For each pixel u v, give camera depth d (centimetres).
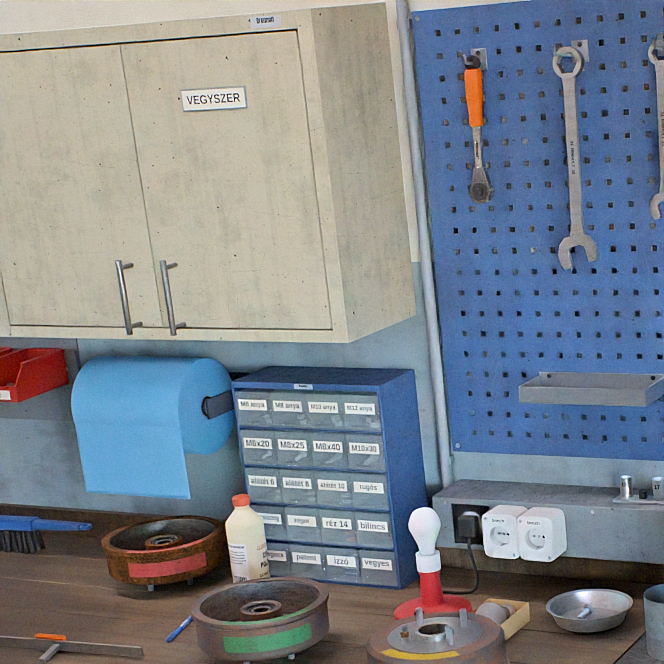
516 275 295.2
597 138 280.6
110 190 302.4
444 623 269.4
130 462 324.1
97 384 324.3
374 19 290.4
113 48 292.8
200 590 321.2
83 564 344.1
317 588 285.6
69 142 303.4
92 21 323.7
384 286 298.2
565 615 286.7
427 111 293.8
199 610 280.2
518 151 288.0
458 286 301.3
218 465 342.2
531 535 293.7
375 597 308.2
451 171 295.1
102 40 293.4
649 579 301.3
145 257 303.3
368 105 290.1
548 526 289.5
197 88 287.2
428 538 287.9
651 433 292.1
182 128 291.1
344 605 305.5
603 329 290.5
